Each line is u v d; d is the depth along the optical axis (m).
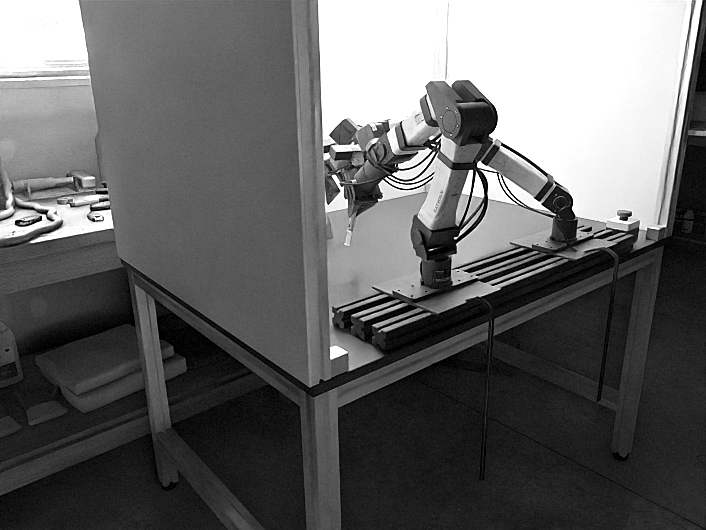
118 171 1.506
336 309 1.200
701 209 4.400
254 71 0.903
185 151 1.163
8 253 1.521
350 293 1.378
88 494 1.893
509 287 1.310
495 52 2.098
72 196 2.085
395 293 1.233
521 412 2.283
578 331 2.942
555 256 1.521
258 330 1.086
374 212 2.098
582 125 1.905
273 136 0.902
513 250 1.530
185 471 1.693
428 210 1.207
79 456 1.803
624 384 1.925
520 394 2.405
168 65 1.137
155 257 1.432
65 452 1.771
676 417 2.234
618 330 2.945
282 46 0.832
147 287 1.585
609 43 1.782
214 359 2.203
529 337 2.890
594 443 2.093
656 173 1.758
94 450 1.830
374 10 2.031
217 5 0.946
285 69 0.839
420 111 1.176
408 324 1.123
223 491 1.567
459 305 1.185
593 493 1.855
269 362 1.093
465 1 2.150
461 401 2.364
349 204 1.497
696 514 1.763
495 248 1.680
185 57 1.074
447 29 2.221
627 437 1.960
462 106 1.062
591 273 1.509
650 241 1.716
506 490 1.875
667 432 2.146
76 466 2.025
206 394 2.053
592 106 1.866
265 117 0.908
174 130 1.182
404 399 2.385
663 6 1.645
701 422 2.201
